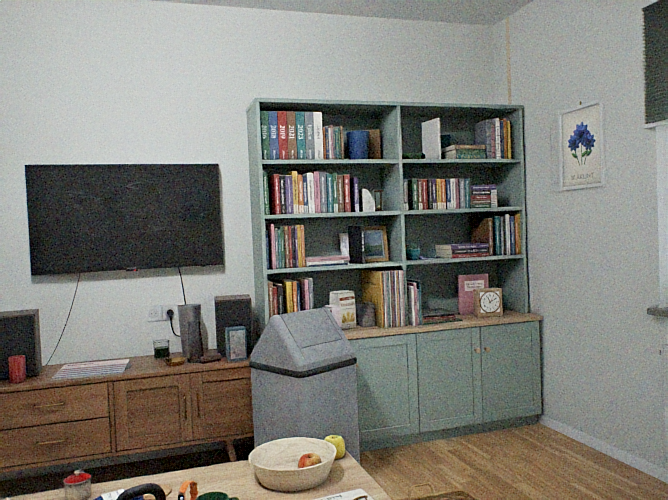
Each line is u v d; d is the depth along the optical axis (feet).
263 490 5.703
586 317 10.437
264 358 8.788
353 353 8.954
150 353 10.732
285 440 6.382
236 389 9.706
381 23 11.954
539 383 11.580
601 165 9.838
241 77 11.128
